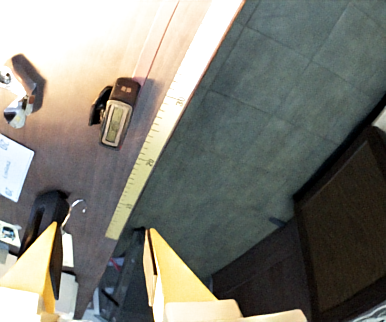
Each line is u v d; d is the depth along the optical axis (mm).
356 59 1273
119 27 287
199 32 292
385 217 1170
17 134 377
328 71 1330
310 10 1134
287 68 1332
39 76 320
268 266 2089
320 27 1183
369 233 1233
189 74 324
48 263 119
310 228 1650
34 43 291
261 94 1430
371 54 1246
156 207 1999
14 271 107
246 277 2245
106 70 320
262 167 1754
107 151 398
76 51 302
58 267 134
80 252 584
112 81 329
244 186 1861
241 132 1585
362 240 1260
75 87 332
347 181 1482
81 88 334
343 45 1231
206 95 1438
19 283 102
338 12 1125
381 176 1263
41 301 95
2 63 303
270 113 1502
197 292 121
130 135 381
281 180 1829
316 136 1597
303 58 1293
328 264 1419
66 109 353
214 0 268
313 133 1585
